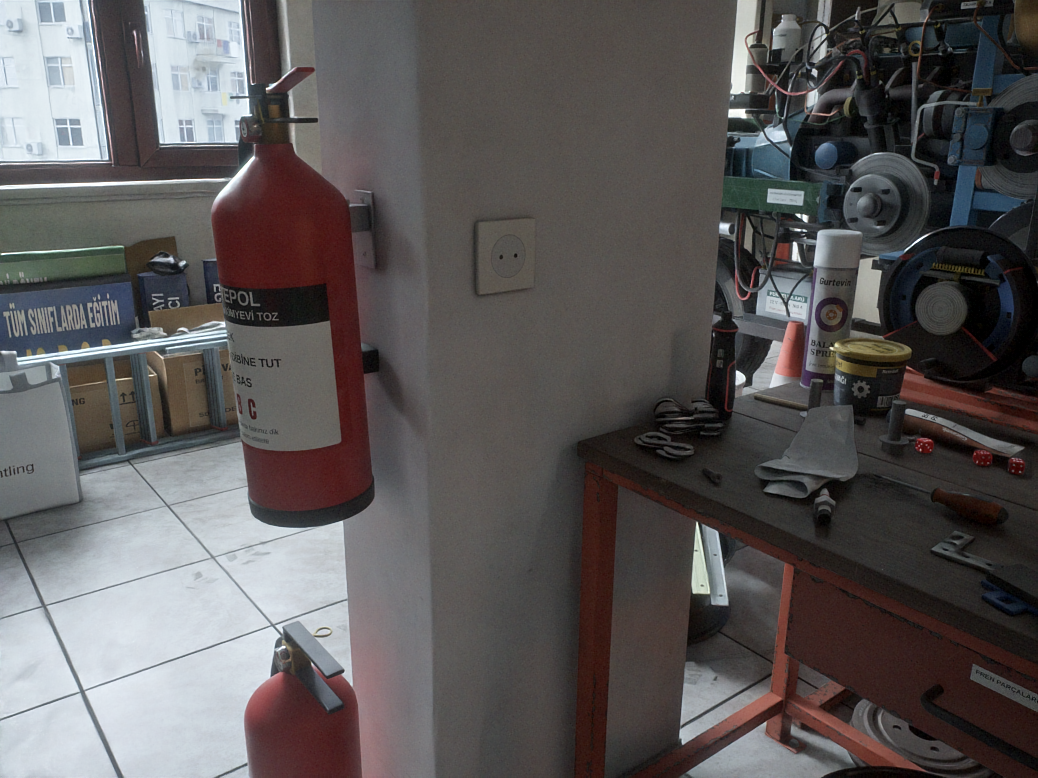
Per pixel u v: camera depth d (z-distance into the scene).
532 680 1.230
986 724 0.769
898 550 0.849
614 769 1.409
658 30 1.072
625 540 1.280
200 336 3.000
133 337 3.177
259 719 1.102
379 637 1.228
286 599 2.069
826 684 1.725
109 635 1.919
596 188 1.074
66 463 2.529
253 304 0.929
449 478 1.046
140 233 3.520
